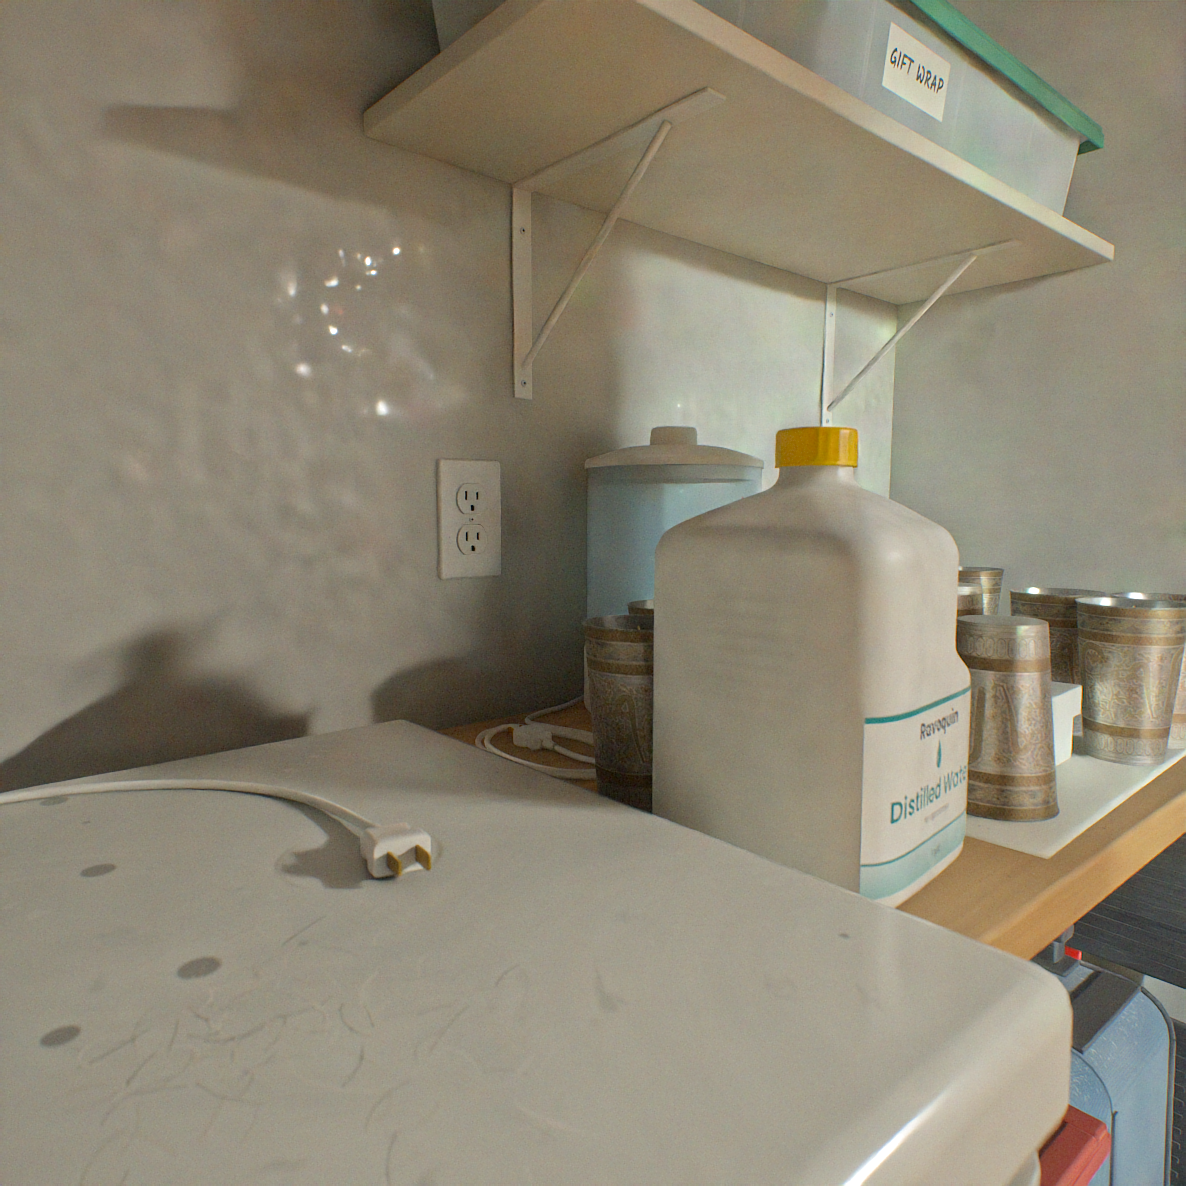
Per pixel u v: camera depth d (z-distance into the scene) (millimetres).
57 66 574
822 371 1177
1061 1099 287
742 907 338
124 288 607
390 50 725
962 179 807
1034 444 1156
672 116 666
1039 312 1142
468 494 800
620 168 774
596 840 405
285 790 463
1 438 566
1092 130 1021
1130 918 1054
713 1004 272
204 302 642
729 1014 267
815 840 430
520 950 305
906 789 432
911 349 1278
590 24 549
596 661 563
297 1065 243
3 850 397
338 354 713
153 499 628
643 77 614
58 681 598
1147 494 1061
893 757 422
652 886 356
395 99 669
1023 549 1174
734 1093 232
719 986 282
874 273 1108
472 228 790
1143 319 1054
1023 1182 287
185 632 650
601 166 770
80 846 401
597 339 901
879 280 1149
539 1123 220
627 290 924
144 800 462
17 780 587
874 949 307
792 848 438
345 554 730
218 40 637
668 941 311
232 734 679
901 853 433
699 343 1007
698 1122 221
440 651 800
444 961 297
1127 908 1057
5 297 563
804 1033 258
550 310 857
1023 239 983
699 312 1003
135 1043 254
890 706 419
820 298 1160
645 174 788
